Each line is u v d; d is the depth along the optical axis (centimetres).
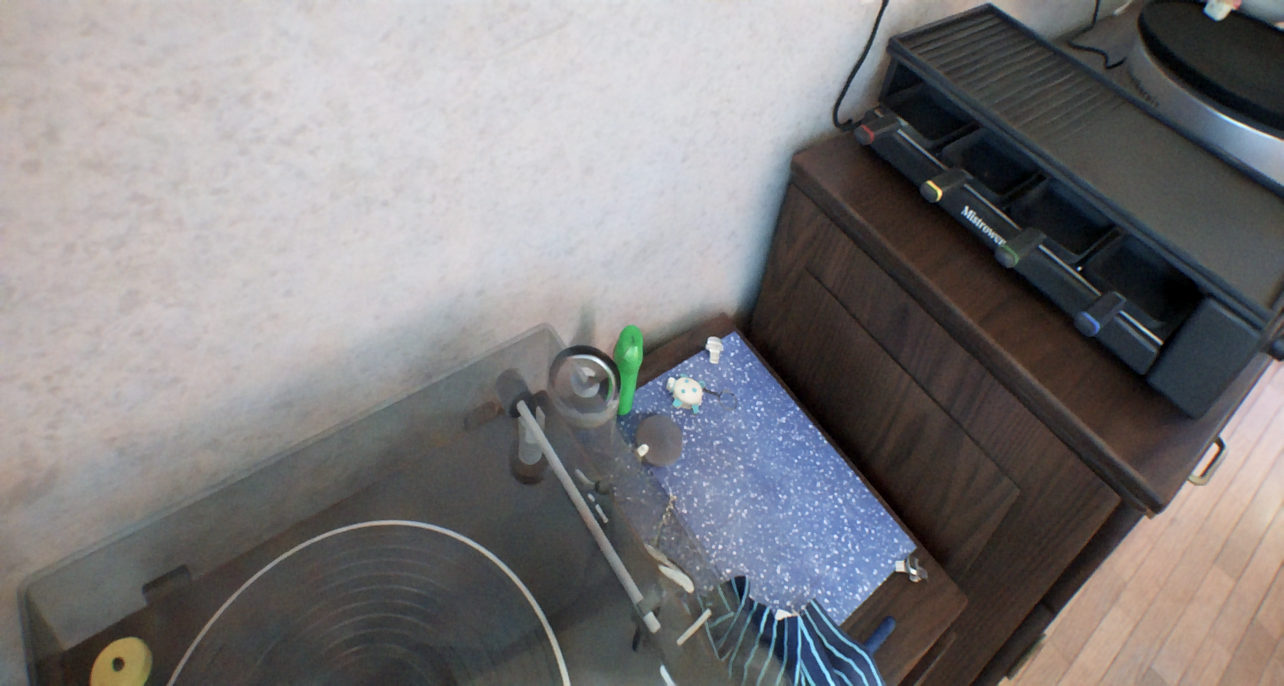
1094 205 71.3
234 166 49.6
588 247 78.8
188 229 49.8
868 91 100.4
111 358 50.9
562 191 71.7
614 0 63.6
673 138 78.6
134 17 41.6
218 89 46.4
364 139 55.0
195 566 65.8
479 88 59.3
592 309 85.1
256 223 52.8
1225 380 66.2
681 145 80.1
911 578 76.8
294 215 54.4
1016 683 154.7
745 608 70.1
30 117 40.8
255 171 50.7
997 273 81.1
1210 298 65.6
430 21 53.5
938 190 76.5
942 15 102.9
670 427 83.3
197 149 47.5
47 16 39.0
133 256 48.3
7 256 43.6
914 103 92.2
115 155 44.5
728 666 67.6
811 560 76.9
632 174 77.3
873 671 69.4
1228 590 178.4
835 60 91.1
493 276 71.6
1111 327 73.2
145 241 48.3
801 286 94.7
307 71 49.5
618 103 70.5
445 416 77.8
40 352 47.6
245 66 46.8
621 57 67.6
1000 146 88.0
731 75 79.4
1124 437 68.3
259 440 63.2
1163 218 70.6
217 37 44.9
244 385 59.2
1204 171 77.9
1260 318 62.9
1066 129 79.0
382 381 69.2
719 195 89.9
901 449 88.0
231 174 49.7
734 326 97.1
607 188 75.8
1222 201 74.5
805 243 92.7
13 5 37.9
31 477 51.6
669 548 75.2
